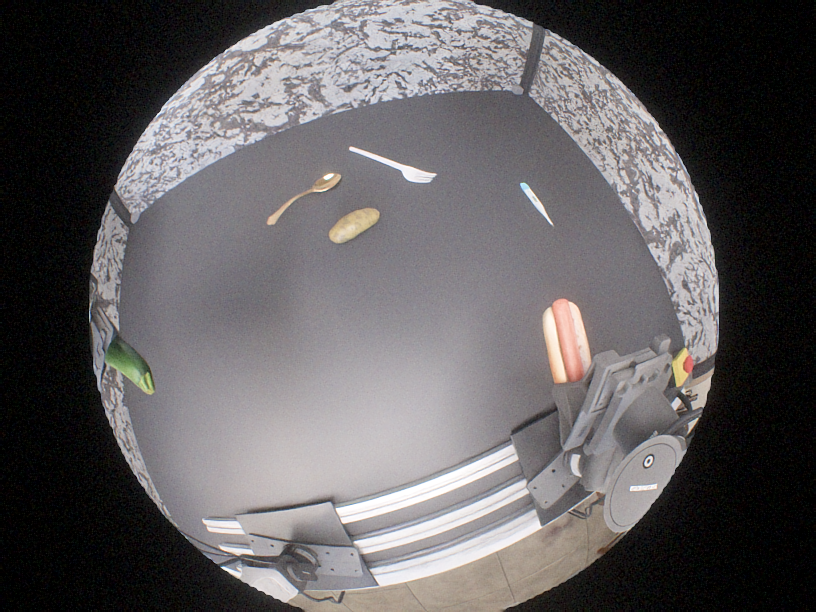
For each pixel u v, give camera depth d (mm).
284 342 501
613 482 106
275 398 471
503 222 580
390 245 559
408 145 644
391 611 933
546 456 411
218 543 359
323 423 462
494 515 412
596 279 547
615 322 519
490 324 516
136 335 494
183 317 511
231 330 505
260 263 547
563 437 232
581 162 658
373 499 398
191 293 527
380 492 426
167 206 605
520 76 695
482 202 594
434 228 572
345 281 536
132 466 310
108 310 450
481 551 390
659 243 535
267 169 625
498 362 496
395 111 690
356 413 468
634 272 557
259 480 424
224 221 580
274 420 460
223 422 453
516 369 492
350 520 384
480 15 415
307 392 476
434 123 674
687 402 147
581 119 609
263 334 504
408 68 611
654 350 190
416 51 556
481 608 909
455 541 388
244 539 376
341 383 482
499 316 520
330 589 324
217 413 457
